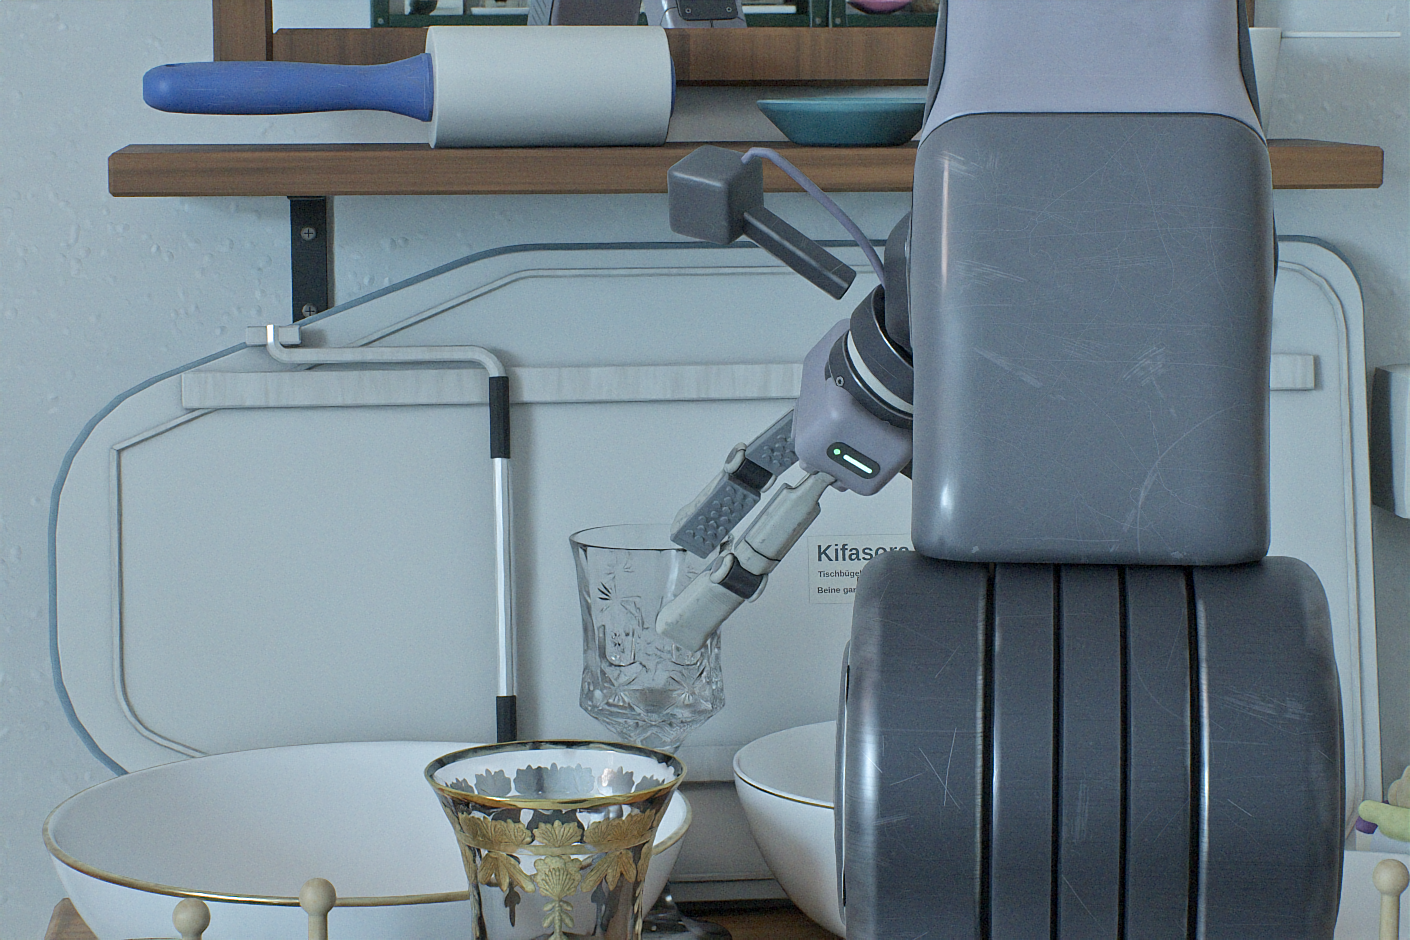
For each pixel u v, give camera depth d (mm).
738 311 1398
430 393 1375
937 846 587
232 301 1403
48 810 1424
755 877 1380
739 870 1382
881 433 1007
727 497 1089
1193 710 591
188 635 1361
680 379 1388
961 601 605
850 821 591
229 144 1380
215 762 1305
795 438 1019
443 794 1011
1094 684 590
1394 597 1486
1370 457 1474
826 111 1318
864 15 1407
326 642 1368
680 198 1001
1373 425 1469
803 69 1399
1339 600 1421
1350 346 1429
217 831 1295
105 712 1355
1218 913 585
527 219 1413
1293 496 1422
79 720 1360
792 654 1391
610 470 1387
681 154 1303
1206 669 589
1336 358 1428
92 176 1388
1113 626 597
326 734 1365
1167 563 611
